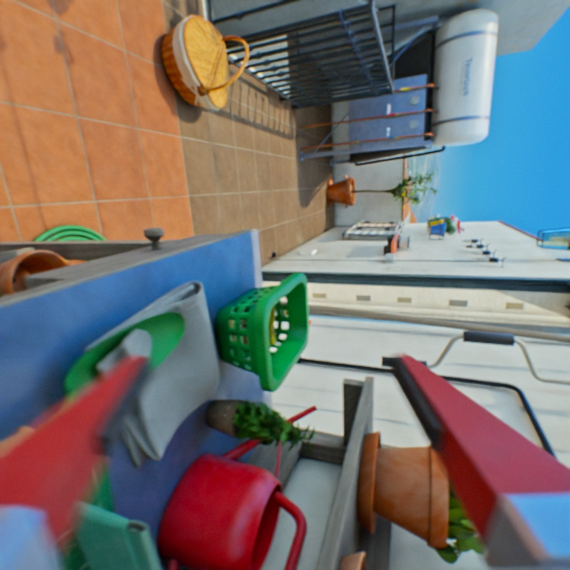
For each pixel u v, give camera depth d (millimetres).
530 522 55
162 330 407
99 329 350
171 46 1535
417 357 1171
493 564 61
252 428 500
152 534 437
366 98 3198
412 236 3799
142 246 757
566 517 55
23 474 64
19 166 1045
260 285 721
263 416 512
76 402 85
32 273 870
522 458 69
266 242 2832
